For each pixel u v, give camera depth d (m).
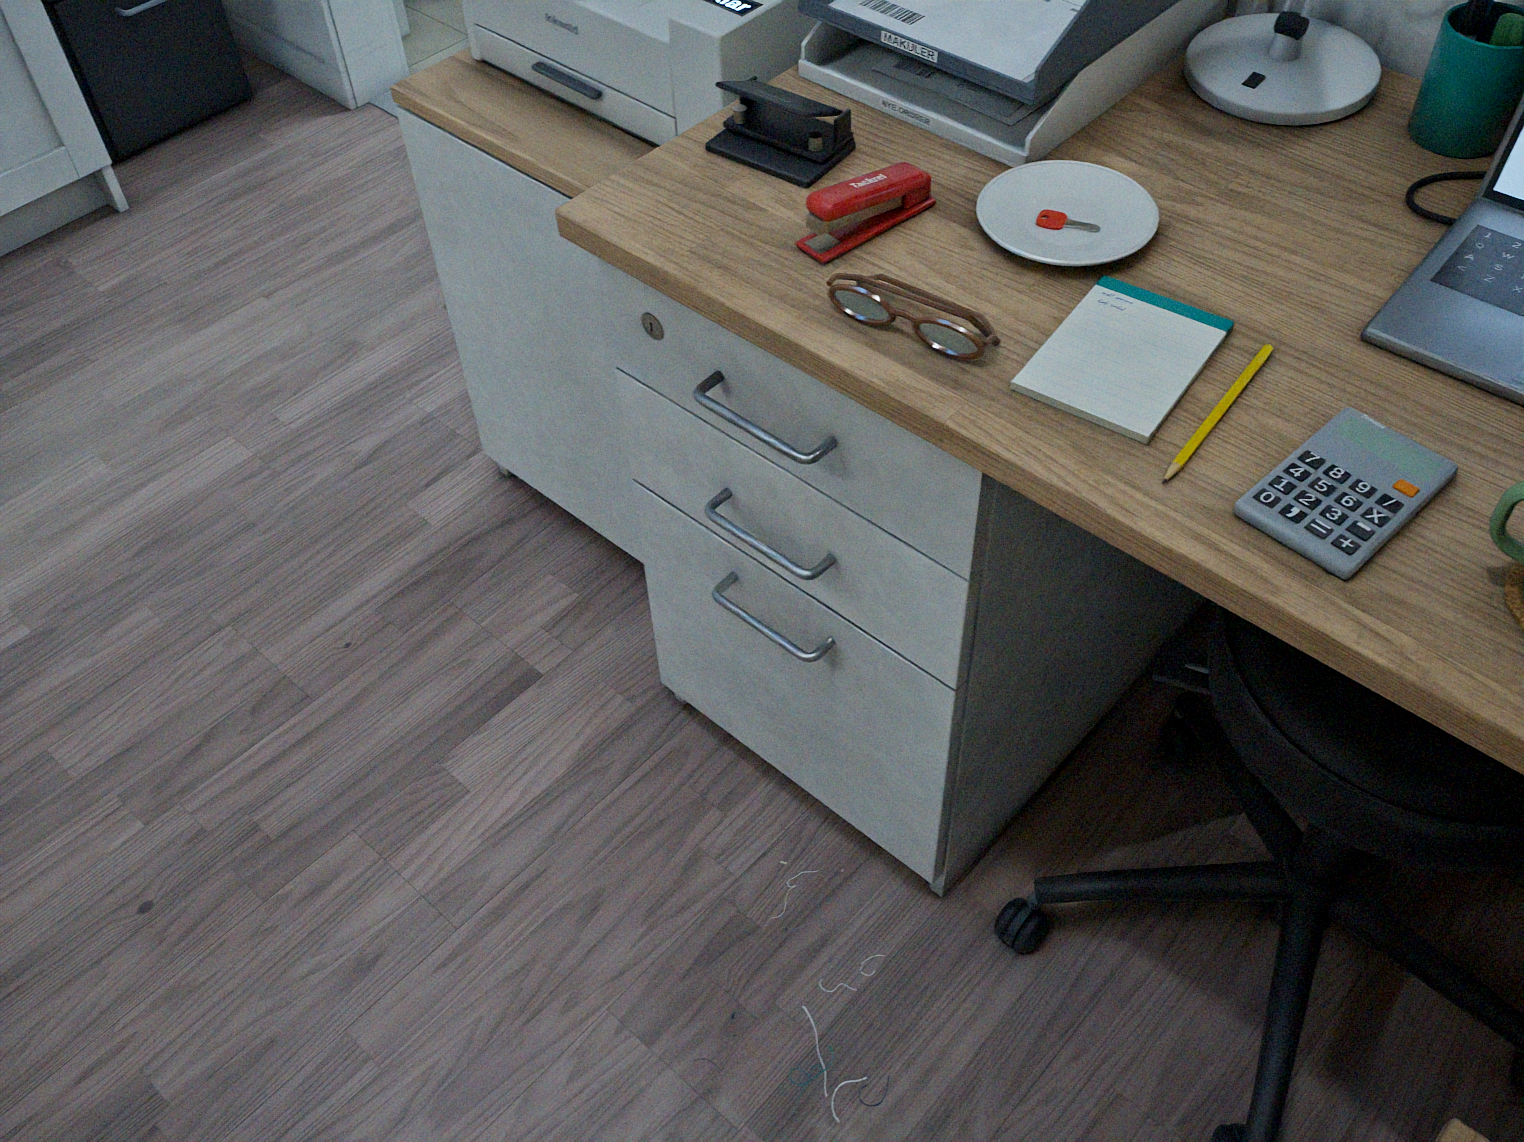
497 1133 1.375
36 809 1.646
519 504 1.961
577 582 1.859
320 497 1.983
